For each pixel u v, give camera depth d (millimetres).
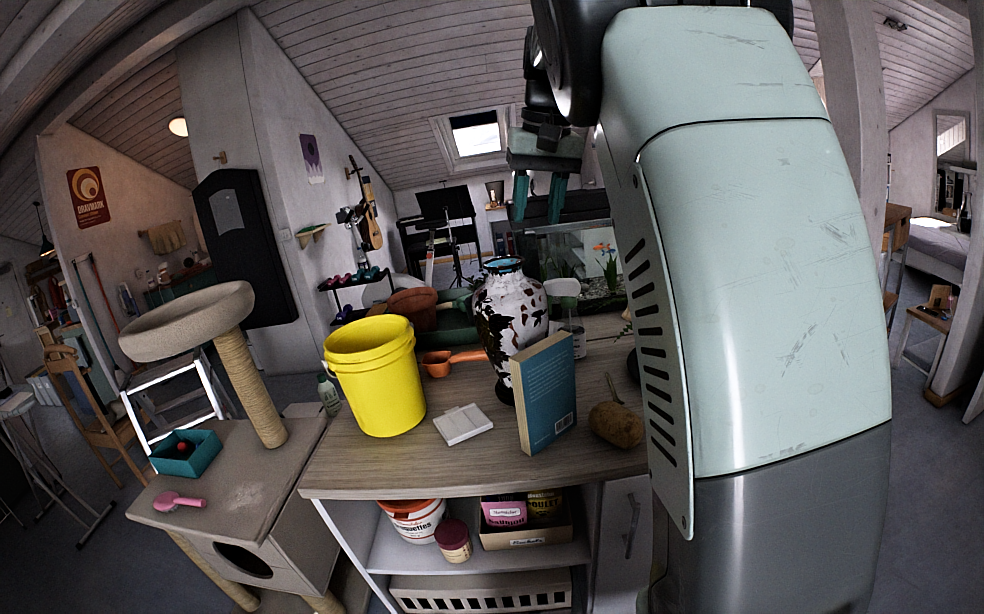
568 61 113
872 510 64
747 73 82
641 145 95
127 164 2817
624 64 93
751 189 81
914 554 574
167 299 3056
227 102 2036
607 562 647
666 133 88
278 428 969
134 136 2583
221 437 1036
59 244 2049
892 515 758
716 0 84
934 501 676
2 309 2912
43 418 2542
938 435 902
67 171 2070
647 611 121
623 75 94
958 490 629
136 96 2137
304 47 2303
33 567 882
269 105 2135
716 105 83
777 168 79
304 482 605
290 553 755
